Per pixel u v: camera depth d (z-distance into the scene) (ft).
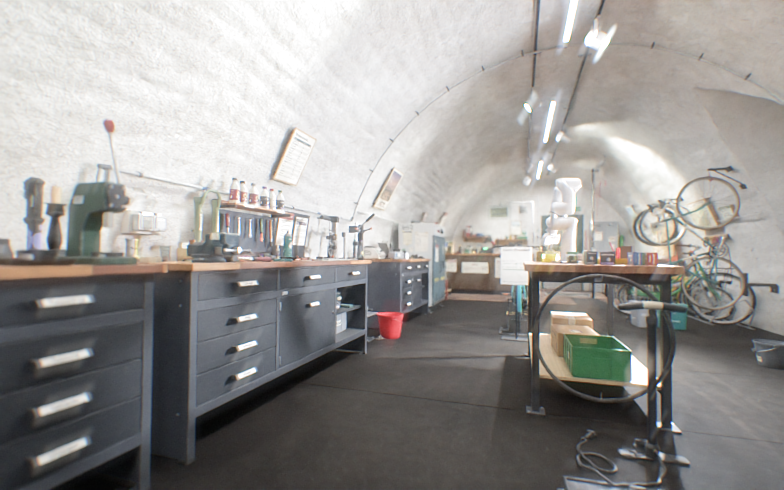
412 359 10.761
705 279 15.542
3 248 4.698
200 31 6.630
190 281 5.332
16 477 3.496
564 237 8.908
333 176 12.901
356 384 8.634
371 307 15.073
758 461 5.501
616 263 7.414
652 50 12.492
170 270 5.450
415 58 11.637
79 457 3.994
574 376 7.117
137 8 5.716
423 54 11.681
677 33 11.294
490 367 10.050
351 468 5.229
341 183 13.585
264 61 8.090
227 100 7.869
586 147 23.817
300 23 8.064
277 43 8.035
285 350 7.480
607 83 15.452
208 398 5.641
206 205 8.482
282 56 8.334
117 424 4.370
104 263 4.142
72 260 3.915
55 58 5.223
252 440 5.992
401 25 10.018
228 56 7.377
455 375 9.349
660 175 21.332
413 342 12.881
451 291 30.228
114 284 4.335
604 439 6.126
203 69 7.087
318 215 12.987
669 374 6.477
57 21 5.076
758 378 9.320
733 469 5.286
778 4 8.972
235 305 6.174
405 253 16.836
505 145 23.953
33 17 4.867
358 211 15.444
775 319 15.057
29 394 3.587
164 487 4.767
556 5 11.033
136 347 4.584
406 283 15.518
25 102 5.141
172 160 7.367
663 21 11.030
